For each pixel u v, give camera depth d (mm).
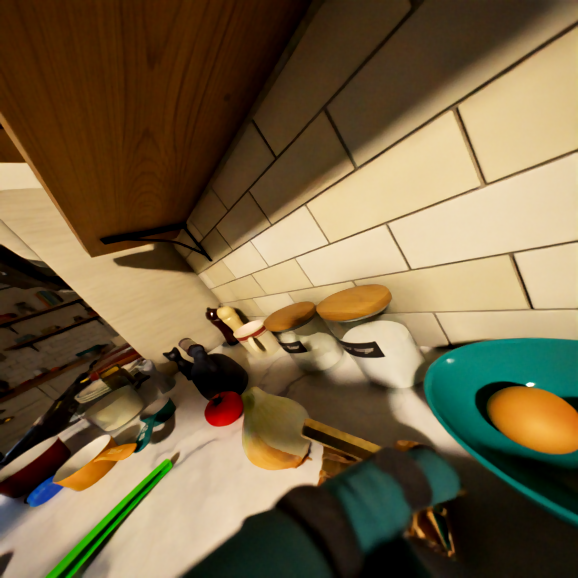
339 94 174
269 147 245
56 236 498
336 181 220
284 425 189
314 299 369
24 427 1831
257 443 182
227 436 275
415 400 215
